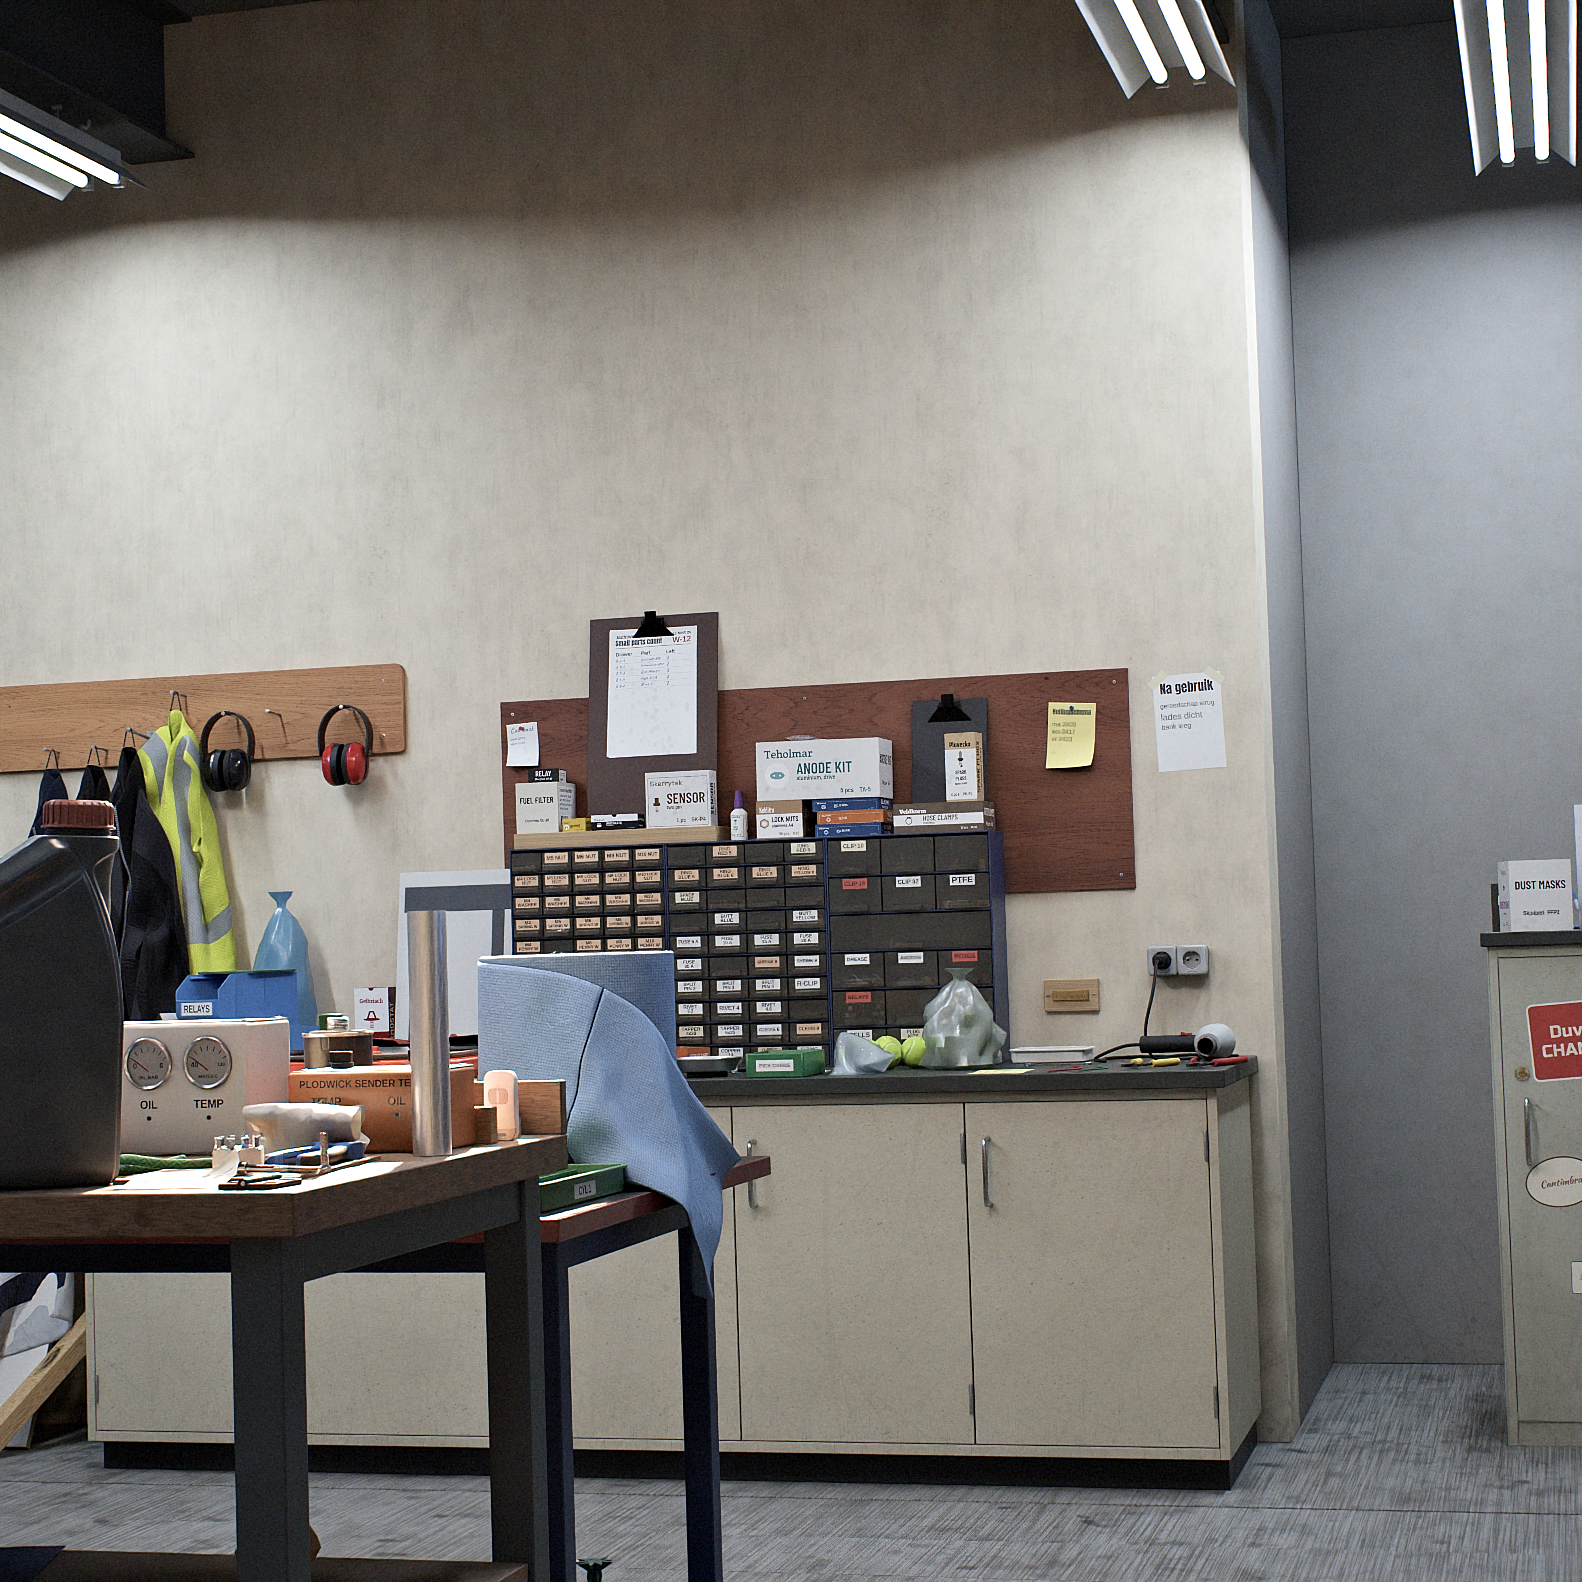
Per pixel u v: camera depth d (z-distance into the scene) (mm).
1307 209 7407
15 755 7023
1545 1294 6049
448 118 6812
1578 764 7172
